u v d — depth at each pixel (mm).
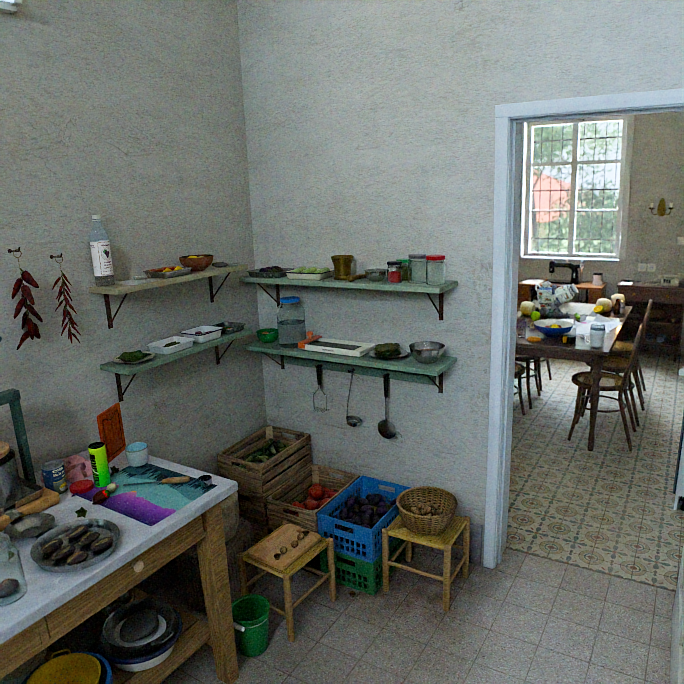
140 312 2553
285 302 2922
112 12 2261
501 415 2641
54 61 2080
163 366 2700
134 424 2585
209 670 2278
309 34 2688
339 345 2907
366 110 2632
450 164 2489
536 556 2923
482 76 2329
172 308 2712
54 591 1479
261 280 2911
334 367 3050
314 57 2704
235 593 2639
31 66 2008
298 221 2974
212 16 2724
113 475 2119
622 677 2142
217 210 2900
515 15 2206
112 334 2437
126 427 2548
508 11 2215
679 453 3184
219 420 3070
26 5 1962
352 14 2553
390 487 3068
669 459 3871
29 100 2018
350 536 2678
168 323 2700
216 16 2747
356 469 3160
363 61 2581
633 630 2377
